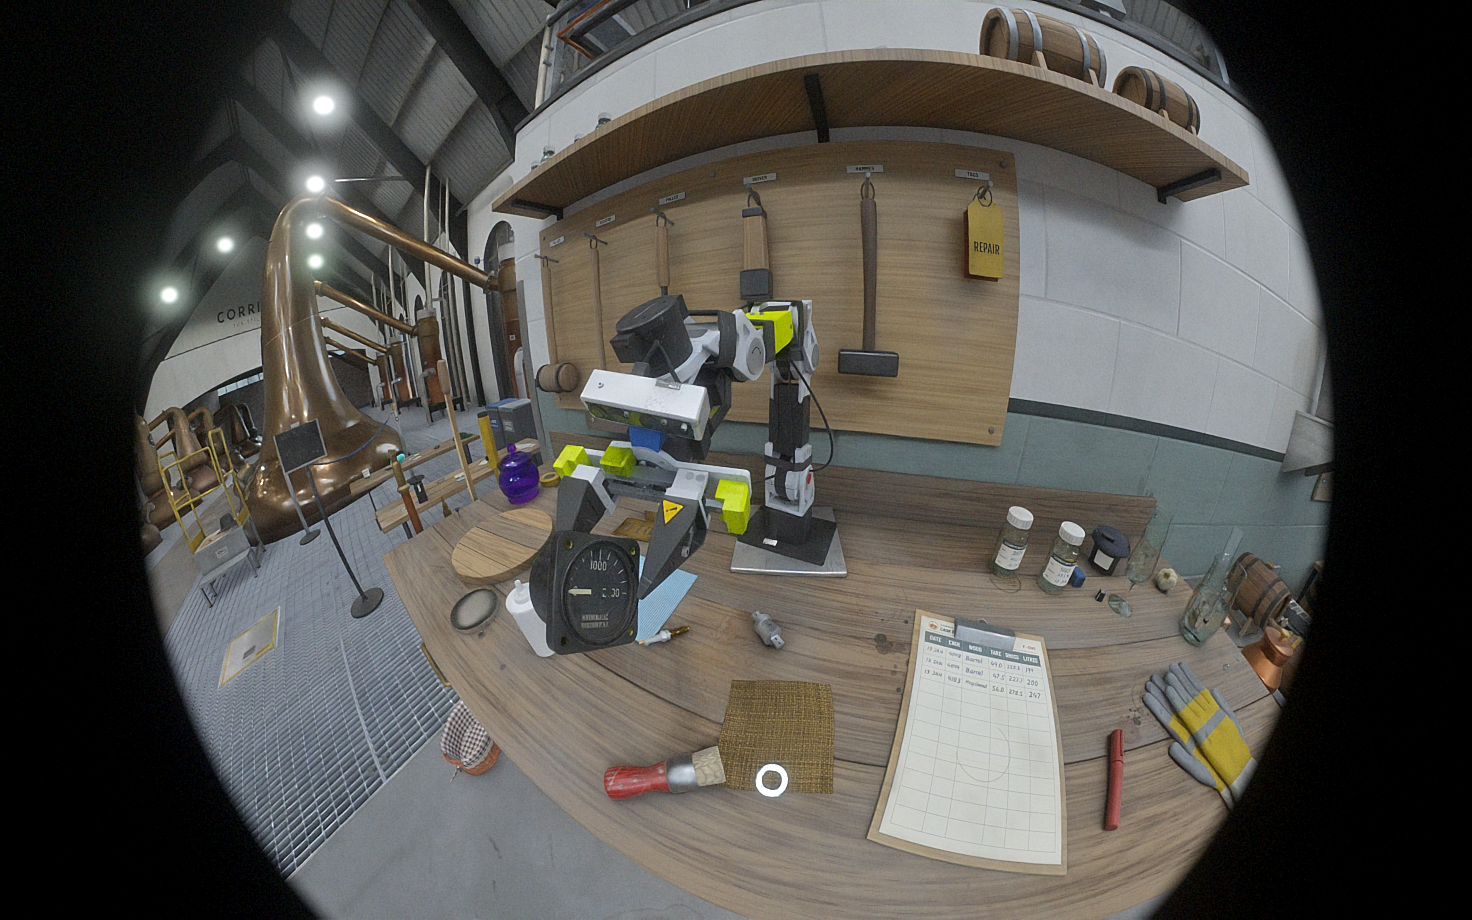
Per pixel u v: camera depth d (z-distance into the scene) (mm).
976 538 537
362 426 2726
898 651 352
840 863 142
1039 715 198
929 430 570
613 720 285
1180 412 279
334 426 2221
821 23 373
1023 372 472
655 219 648
